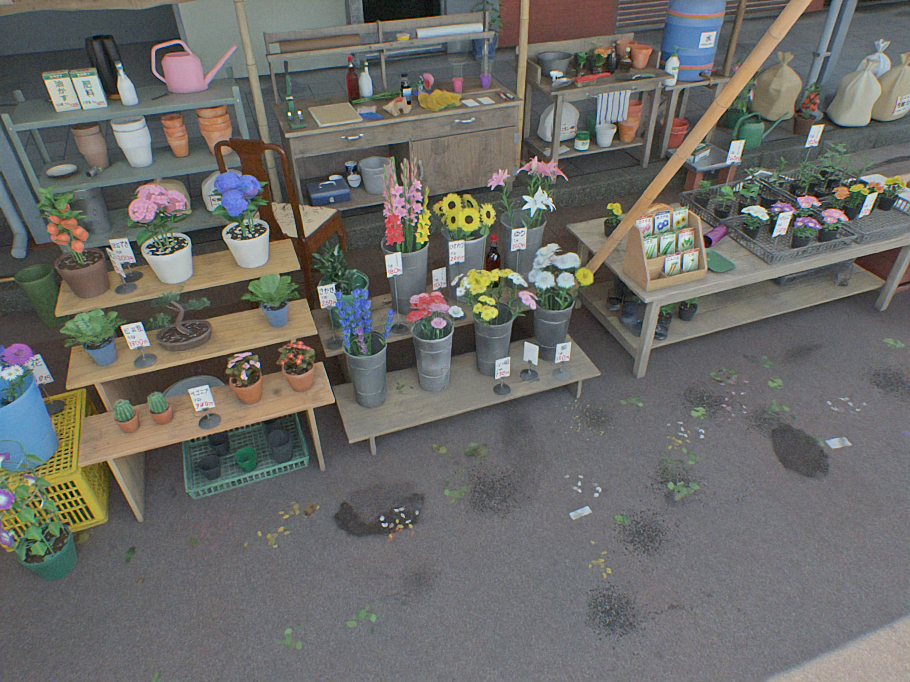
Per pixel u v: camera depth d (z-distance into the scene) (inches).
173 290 101.28
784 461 109.33
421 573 93.86
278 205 144.87
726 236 129.13
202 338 100.12
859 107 208.17
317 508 103.28
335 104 162.10
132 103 138.36
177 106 138.56
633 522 100.18
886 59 222.22
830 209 123.98
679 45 180.89
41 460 86.13
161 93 144.79
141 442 93.90
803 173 138.83
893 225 131.49
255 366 96.45
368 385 109.42
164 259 98.84
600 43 185.97
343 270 114.83
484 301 112.26
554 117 172.28
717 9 174.54
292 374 99.57
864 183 140.69
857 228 127.47
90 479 99.86
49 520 97.84
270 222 133.22
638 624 87.28
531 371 119.84
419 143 161.05
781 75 211.57
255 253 104.33
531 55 180.84
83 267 96.95
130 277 103.76
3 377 89.81
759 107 220.76
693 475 107.30
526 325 137.77
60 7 131.47
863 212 124.94
